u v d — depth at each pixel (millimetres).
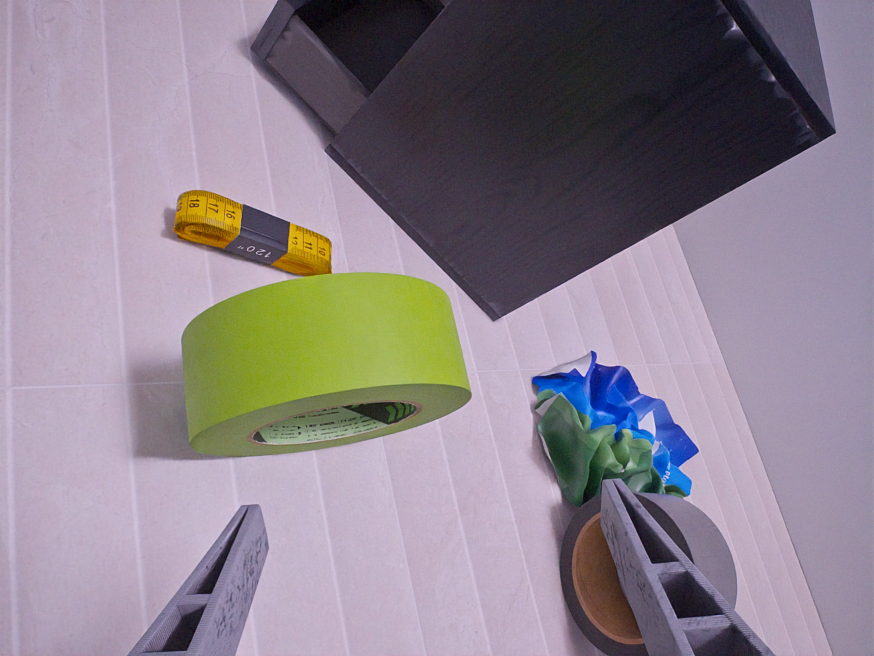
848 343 625
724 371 714
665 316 671
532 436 461
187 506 289
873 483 604
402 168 420
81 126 327
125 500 273
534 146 371
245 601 120
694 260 756
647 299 660
